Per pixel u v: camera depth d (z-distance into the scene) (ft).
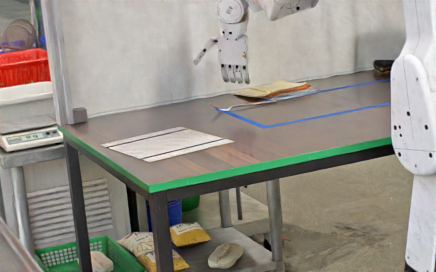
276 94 9.202
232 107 8.935
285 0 7.383
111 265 10.545
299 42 9.889
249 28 9.641
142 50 9.225
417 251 7.351
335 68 10.128
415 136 6.837
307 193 15.138
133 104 9.298
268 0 7.500
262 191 15.440
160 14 9.263
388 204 14.285
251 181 7.136
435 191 7.034
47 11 8.656
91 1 8.966
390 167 16.132
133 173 7.105
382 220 13.630
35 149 9.188
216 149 7.576
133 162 7.408
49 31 8.694
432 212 7.108
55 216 11.349
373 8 10.162
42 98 9.978
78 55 8.979
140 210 11.749
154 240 6.987
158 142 7.928
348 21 10.055
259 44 9.728
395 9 10.282
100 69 9.119
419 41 6.854
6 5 51.532
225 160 7.237
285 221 13.941
